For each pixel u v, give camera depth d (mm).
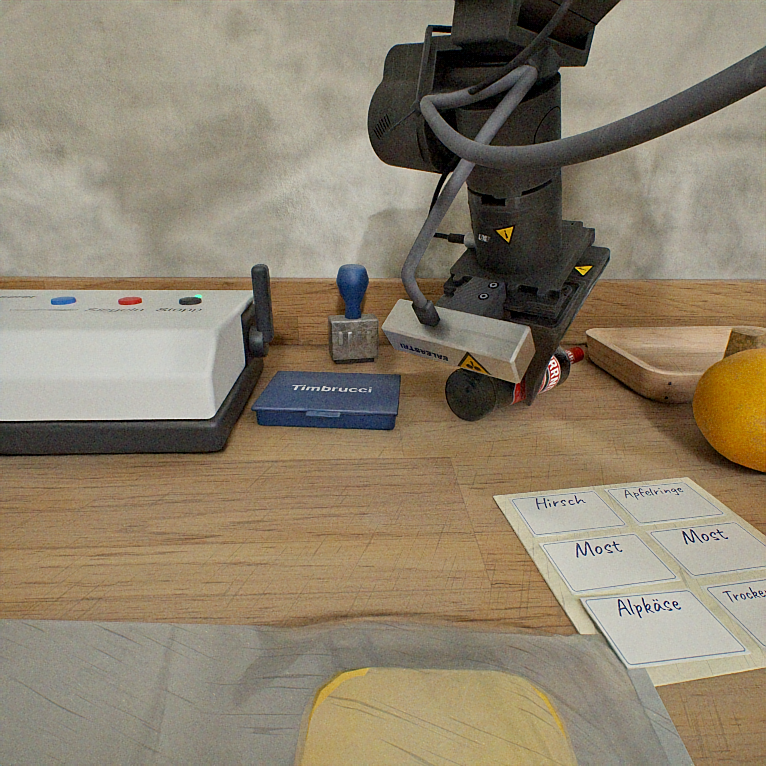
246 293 400
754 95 482
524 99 249
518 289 314
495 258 317
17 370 281
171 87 451
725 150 502
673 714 164
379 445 329
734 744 155
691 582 217
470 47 256
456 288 336
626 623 193
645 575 219
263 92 457
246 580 216
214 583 214
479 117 257
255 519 255
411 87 298
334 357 466
